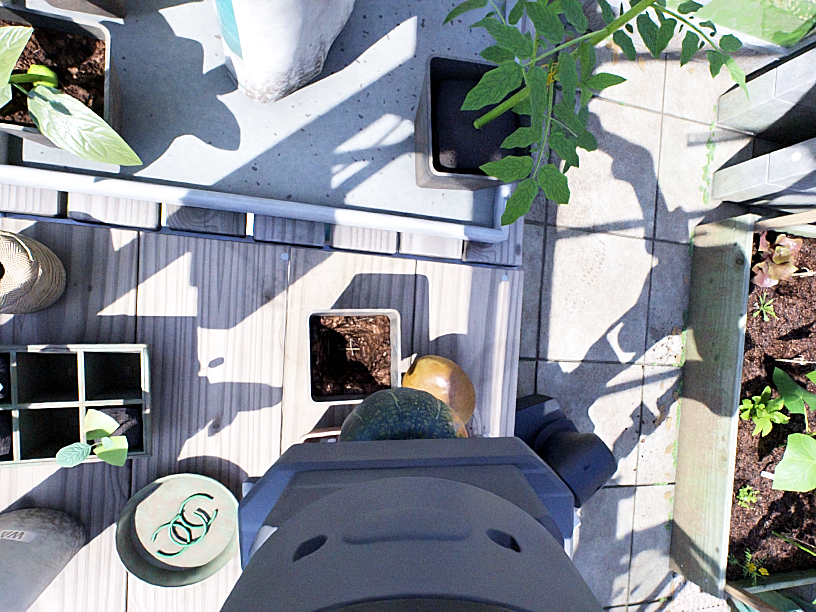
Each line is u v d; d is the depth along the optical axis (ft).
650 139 5.289
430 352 1.841
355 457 0.533
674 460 5.637
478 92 0.925
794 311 5.409
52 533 1.359
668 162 5.387
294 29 1.228
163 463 1.570
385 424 0.740
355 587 0.210
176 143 1.504
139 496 1.514
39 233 1.431
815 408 5.197
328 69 1.636
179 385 1.572
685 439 5.544
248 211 1.574
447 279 1.846
